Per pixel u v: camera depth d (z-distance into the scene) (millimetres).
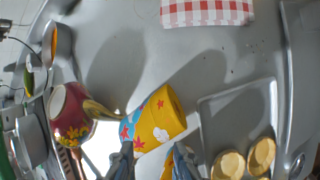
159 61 250
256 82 195
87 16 281
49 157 312
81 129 198
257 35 200
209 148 242
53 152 293
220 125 234
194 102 243
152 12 243
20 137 250
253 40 204
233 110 225
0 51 164
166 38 243
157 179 279
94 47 282
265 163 203
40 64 349
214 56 226
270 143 198
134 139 193
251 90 213
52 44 296
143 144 193
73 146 196
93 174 334
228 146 233
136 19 252
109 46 272
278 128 202
